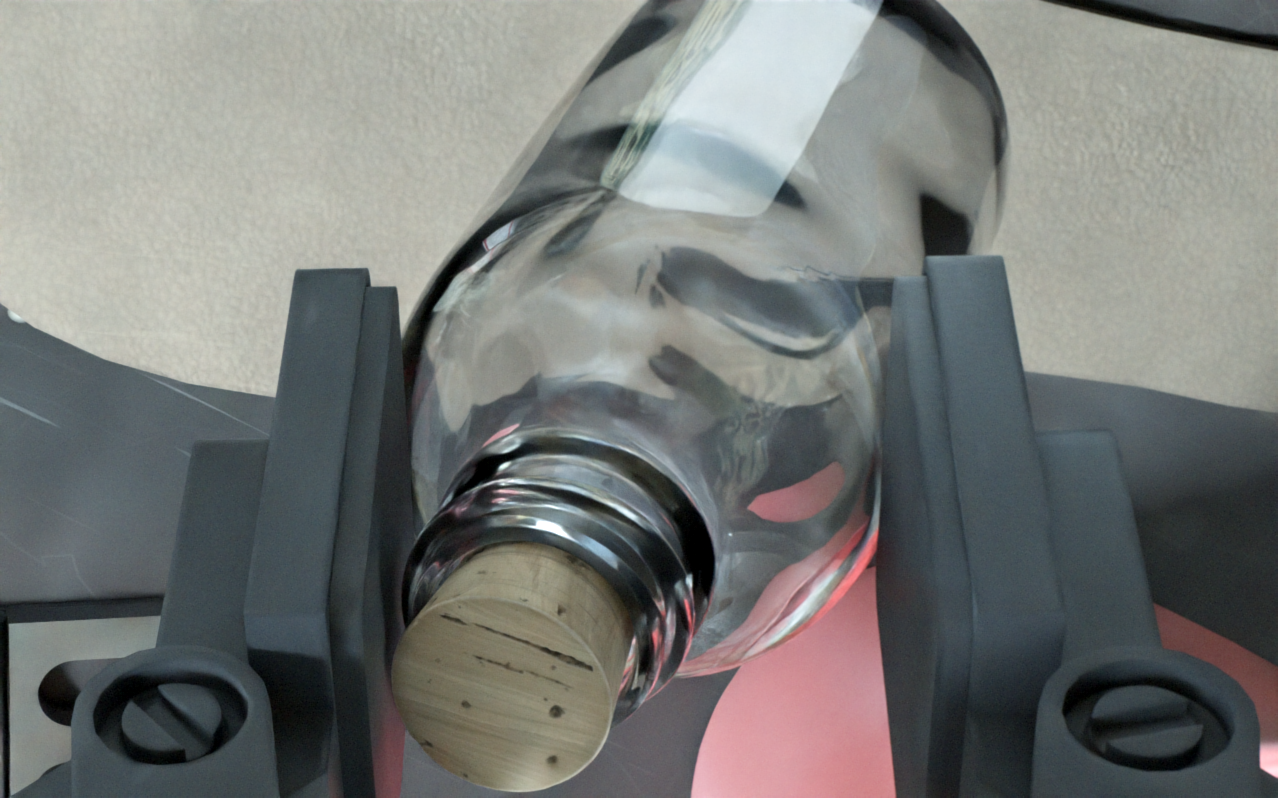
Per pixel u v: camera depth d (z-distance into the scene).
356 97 0.386
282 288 0.395
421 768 0.434
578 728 0.192
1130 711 0.167
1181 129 0.405
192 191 0.388
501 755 0.196
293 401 0.194
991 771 0.172
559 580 0.193
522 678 0.192
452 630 0.192
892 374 0.203
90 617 0.410
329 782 0.179
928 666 0.180
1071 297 0.413
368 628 0.183
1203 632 0.390
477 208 0.395
